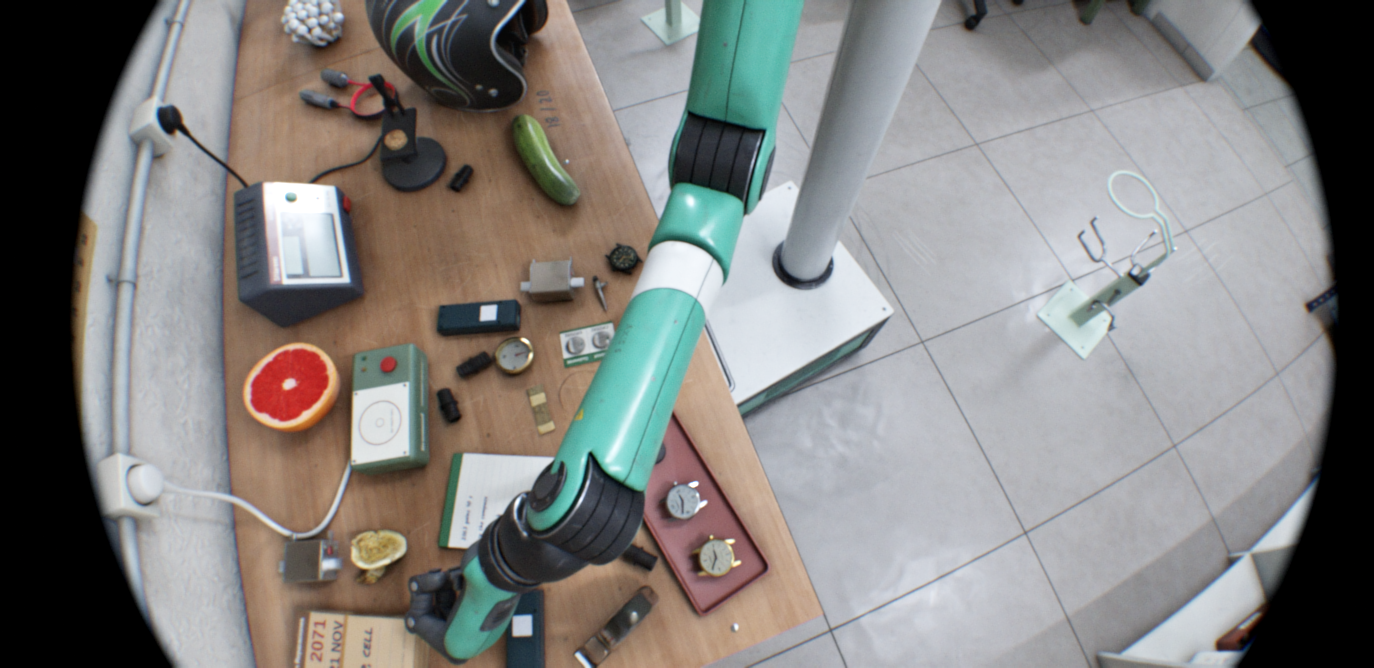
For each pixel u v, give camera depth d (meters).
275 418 0.588
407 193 0.784
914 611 1.343
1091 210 1.842
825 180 1.010
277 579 0.573
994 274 1.732
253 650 0.549
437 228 0.760
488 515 0.603
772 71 0.493
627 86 2.032
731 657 1.301
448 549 0.594
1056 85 2.086
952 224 1.805
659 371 0.450
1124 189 1.885
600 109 0.849
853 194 1.048
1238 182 1.925
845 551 1.402
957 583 1.369
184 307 0.638
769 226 1.437
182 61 0.736
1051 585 1.364
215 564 0.547
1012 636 1.315
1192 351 1.633
